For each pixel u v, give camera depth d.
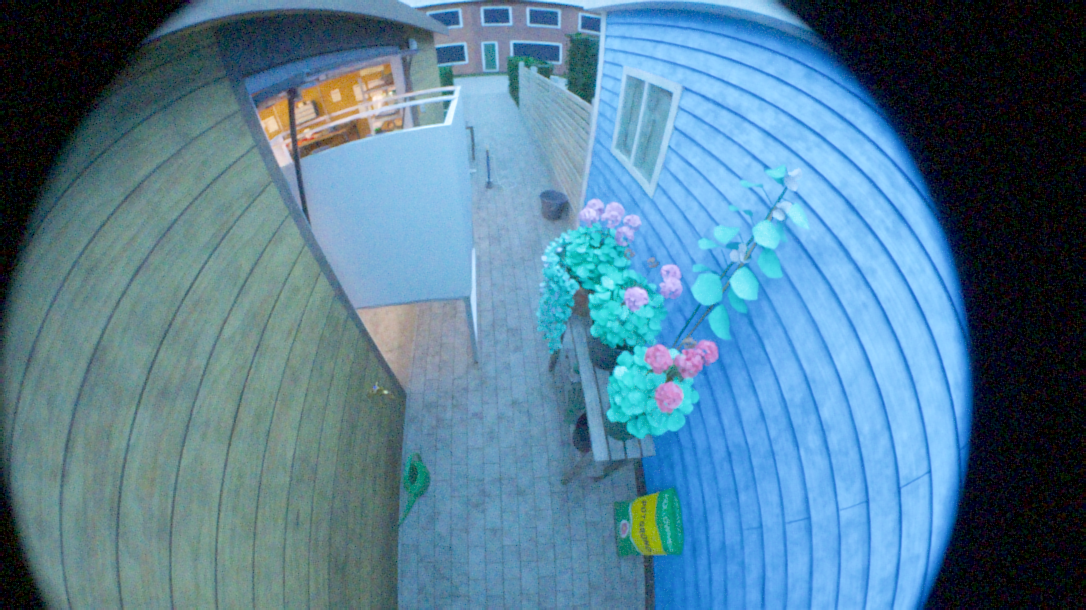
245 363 0.640
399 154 0.854
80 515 0.122
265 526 0.651
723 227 0.671
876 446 0.258
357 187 0.954
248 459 0.631
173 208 0.319
